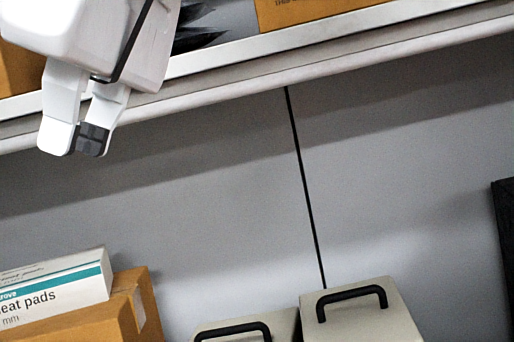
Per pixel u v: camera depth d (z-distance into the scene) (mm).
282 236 1083
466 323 1085
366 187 1062
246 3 1030
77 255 975
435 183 1054
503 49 1016
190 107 762
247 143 1063
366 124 1046
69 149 413
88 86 735
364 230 1072
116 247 1104
